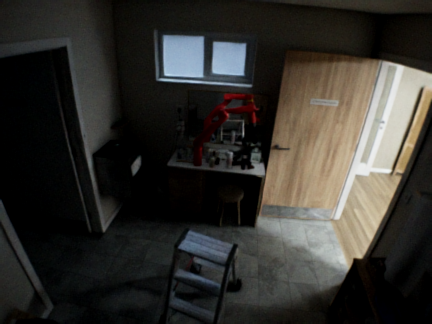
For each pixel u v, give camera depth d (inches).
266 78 103.85
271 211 125.10
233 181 129.63
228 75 111.07
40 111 84.26
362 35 90.45
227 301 85.57
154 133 123.34
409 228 54.56
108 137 109.85
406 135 158.71
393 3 58.59
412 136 153.89
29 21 59.06
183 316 79.98
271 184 117.71
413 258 50.56
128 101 117.48
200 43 106.89
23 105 83.47
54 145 90.36
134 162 104.59
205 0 93.40
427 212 48.88
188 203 116.85
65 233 110.18
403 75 142.17
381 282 60.88
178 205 119.98
